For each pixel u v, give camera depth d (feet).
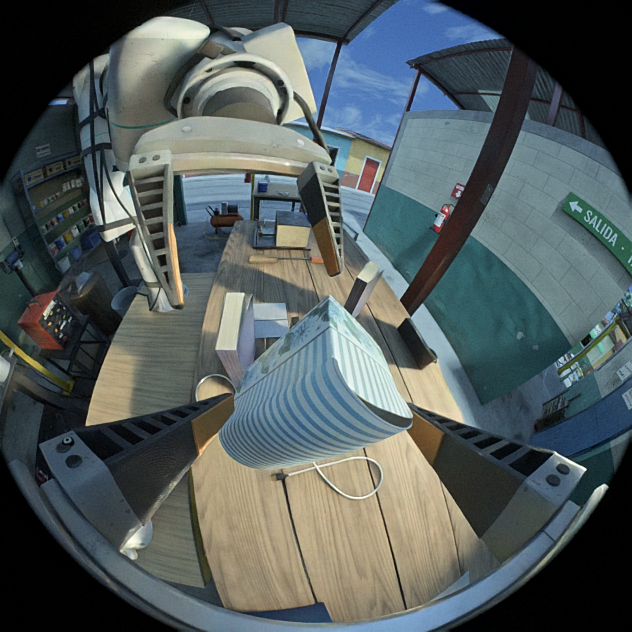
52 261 2.797
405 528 0.604
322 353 0.212
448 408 1.289
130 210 0.819
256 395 0.278
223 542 0.444
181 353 1.435
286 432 0.202
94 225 2.417
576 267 1.335
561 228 1.515
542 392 5.174
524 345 3.100
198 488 0.641
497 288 4.010
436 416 0.201
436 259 2.006
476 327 4.894
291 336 0.336
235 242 2.400
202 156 0.212
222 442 0.276
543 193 1.675
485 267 4.360
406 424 0.222
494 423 3.872
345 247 2.913
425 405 1.290
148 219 0.165
